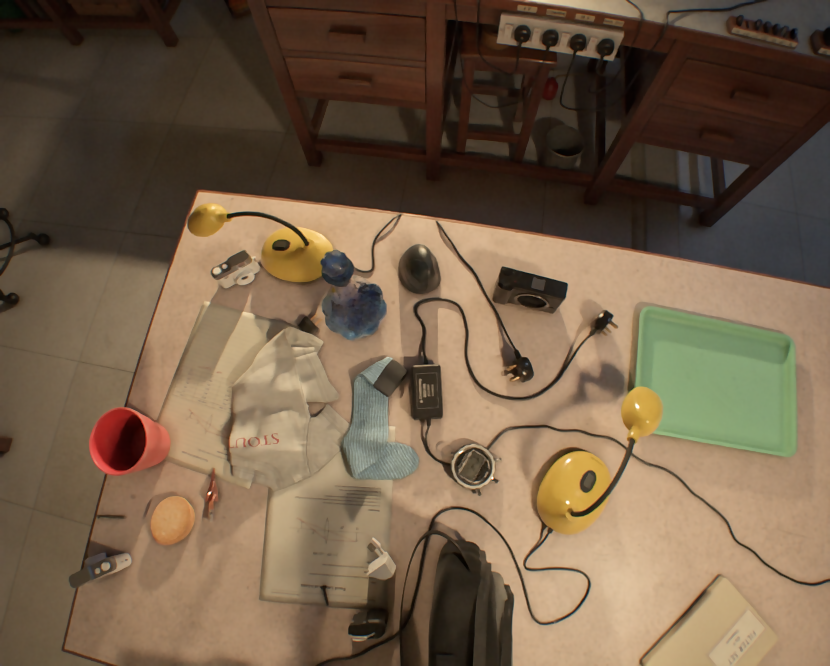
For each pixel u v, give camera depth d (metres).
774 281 0.843
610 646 0.669
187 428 0.768
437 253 0.859
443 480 0.745
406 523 0.726
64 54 2.194
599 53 1.126
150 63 2.151
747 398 0.777
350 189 1.912
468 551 0.610
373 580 0.701
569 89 2.071
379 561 0.696
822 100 1.158
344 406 0.779
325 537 0.719
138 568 0.702
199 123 2.028
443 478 0.746
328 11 1.196
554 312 0.822
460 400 0.782
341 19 1.217
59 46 2.214
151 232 1.866
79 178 1.954
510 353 0.804
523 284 0.762
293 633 0.677
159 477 0.744
